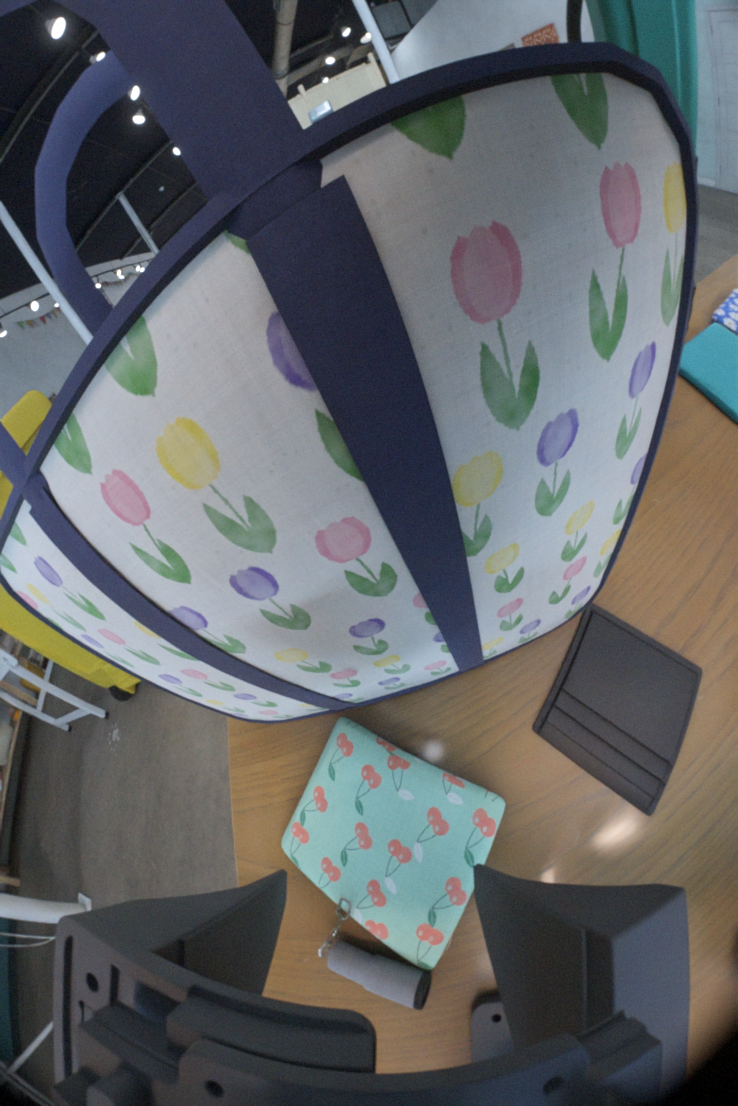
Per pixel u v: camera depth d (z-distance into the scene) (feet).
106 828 3.271
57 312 15.269
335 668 0.463
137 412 0.175
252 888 0.192
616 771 0.343
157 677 0.494
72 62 3.310
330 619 0.342
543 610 0.460
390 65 5.797
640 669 0.402
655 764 0.297
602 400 0.195
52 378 13.987
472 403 0.185
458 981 0.252
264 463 0.202
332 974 0.335
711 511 0.433
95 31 2.847
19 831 3.978
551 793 0.402
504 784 0.461
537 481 0.241
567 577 0.398
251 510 0.226
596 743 0.395
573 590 0.435
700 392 0.565
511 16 4.221
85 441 0.185
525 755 0.472
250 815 0.650
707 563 0.399
